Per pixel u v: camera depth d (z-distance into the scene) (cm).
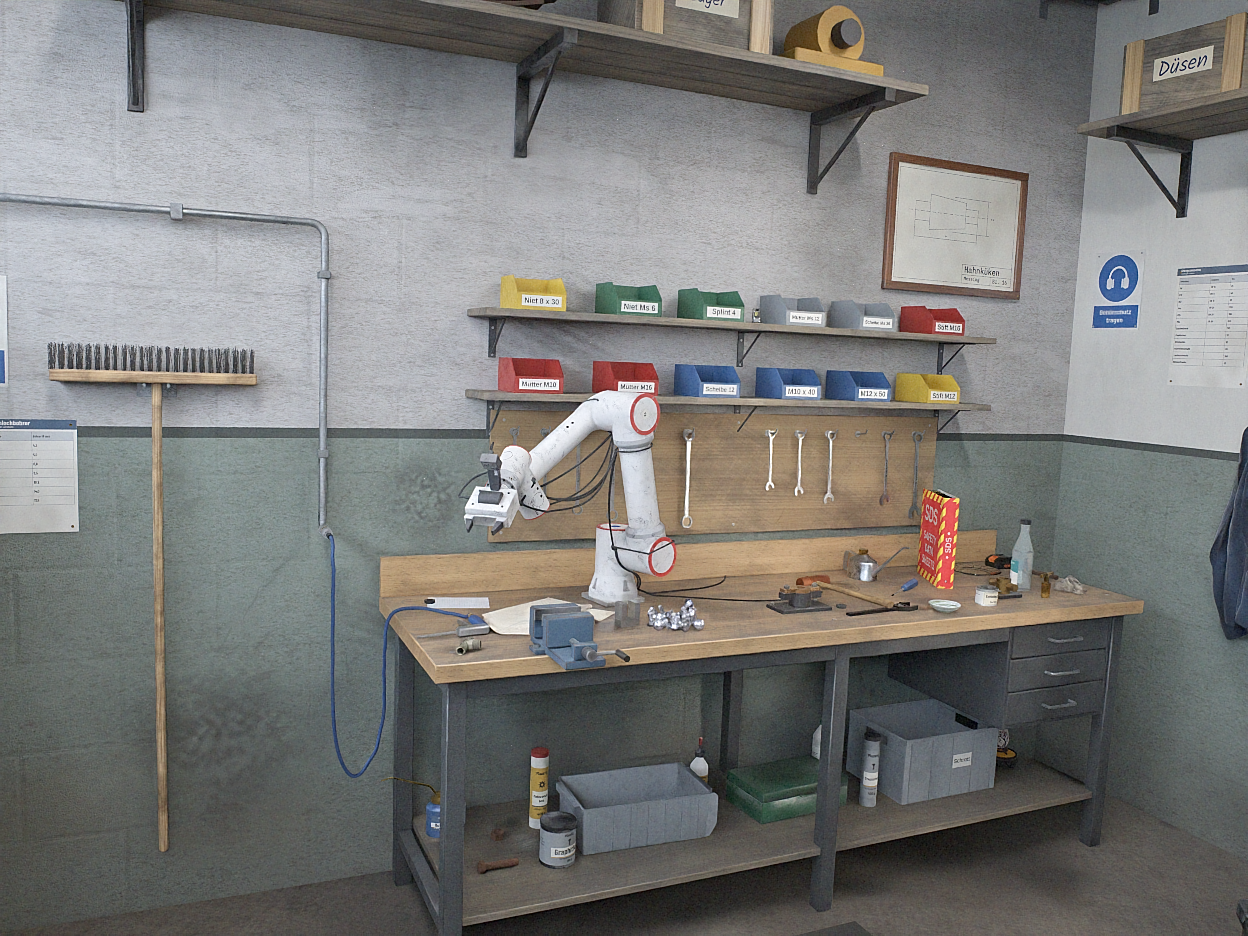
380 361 289.5
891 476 368.6
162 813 273.2
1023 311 388.0
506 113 296.1
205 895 286.5
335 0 245.8
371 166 282.1
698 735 349.2
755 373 341.5
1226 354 339.9
